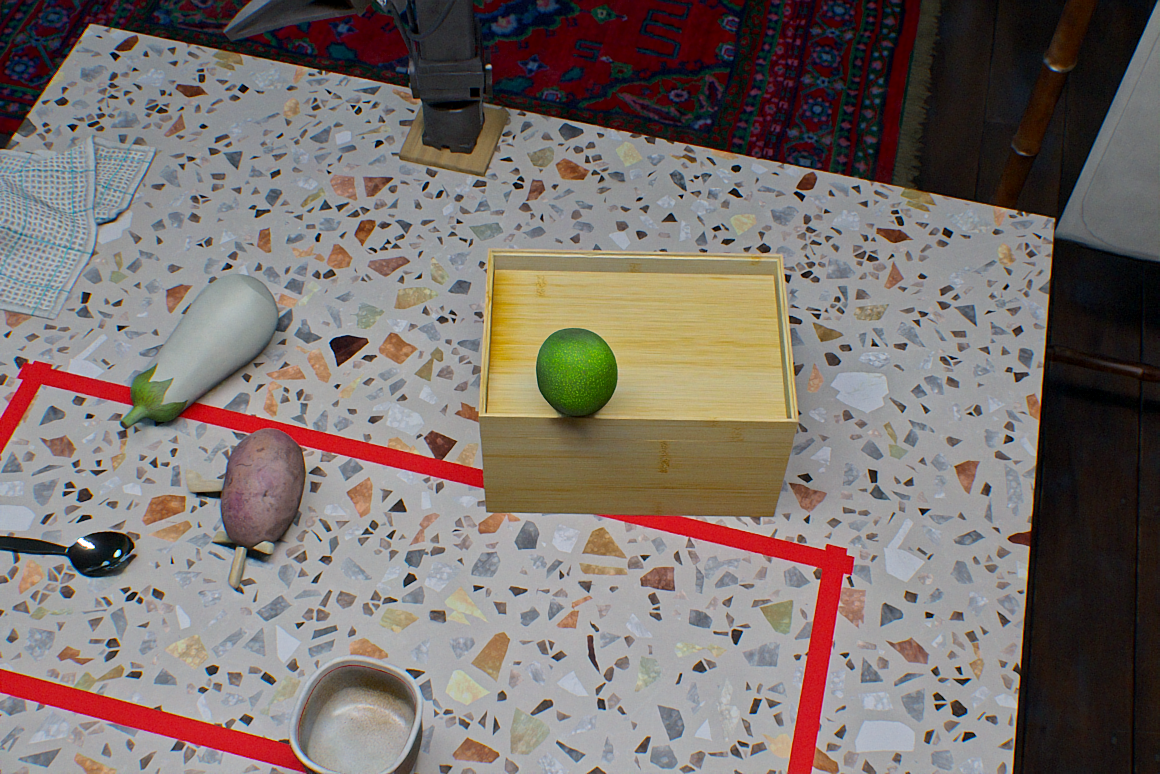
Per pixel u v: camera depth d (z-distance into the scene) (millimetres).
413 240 1395
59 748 1089
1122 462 2199
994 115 2636
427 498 1226
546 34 2715
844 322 1352
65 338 1314
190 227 1396
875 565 1202
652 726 1113
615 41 2710
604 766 1093
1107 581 2078
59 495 1217
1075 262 2433
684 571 1193
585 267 1209
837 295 1371
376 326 1333
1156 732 1945
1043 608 2050
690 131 2576
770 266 1207
